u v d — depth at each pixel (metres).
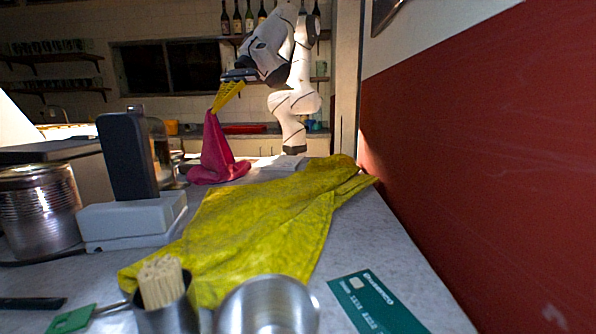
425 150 0.306
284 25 0.652
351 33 1.500
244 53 0.599
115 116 0.278
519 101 0.166
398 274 0.236
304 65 1.001
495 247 0.188
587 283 0.124
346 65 1.554
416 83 0.333
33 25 2.253
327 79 1.889
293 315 0.176
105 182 0.406
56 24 2.229
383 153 0.492
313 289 0.220
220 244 0.272
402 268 0.244
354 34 1.500
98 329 0.186
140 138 0.290
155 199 0.299
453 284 0.244
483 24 0.201
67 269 0.257
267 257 0.247
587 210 0.124
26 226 0.265
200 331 0.177
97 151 0.393
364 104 0.679
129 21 2.149
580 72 0.128
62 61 2.285
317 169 0.560
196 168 0.572
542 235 0.149
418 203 0.326
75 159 0.355
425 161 0.306
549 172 0.144
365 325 0.181
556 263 0.140
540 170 0.150
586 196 0.125
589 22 0.123
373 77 0.575
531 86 0.156
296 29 0.957
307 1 1.953
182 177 0.586
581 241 0.127
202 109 2.302
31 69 2.378
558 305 0.139
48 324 0.191
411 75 0.350
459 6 0.234
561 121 0.137
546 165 0.146
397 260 0.257
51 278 0.244
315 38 0.977
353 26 1.488
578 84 0.129
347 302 0.203
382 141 0.499
